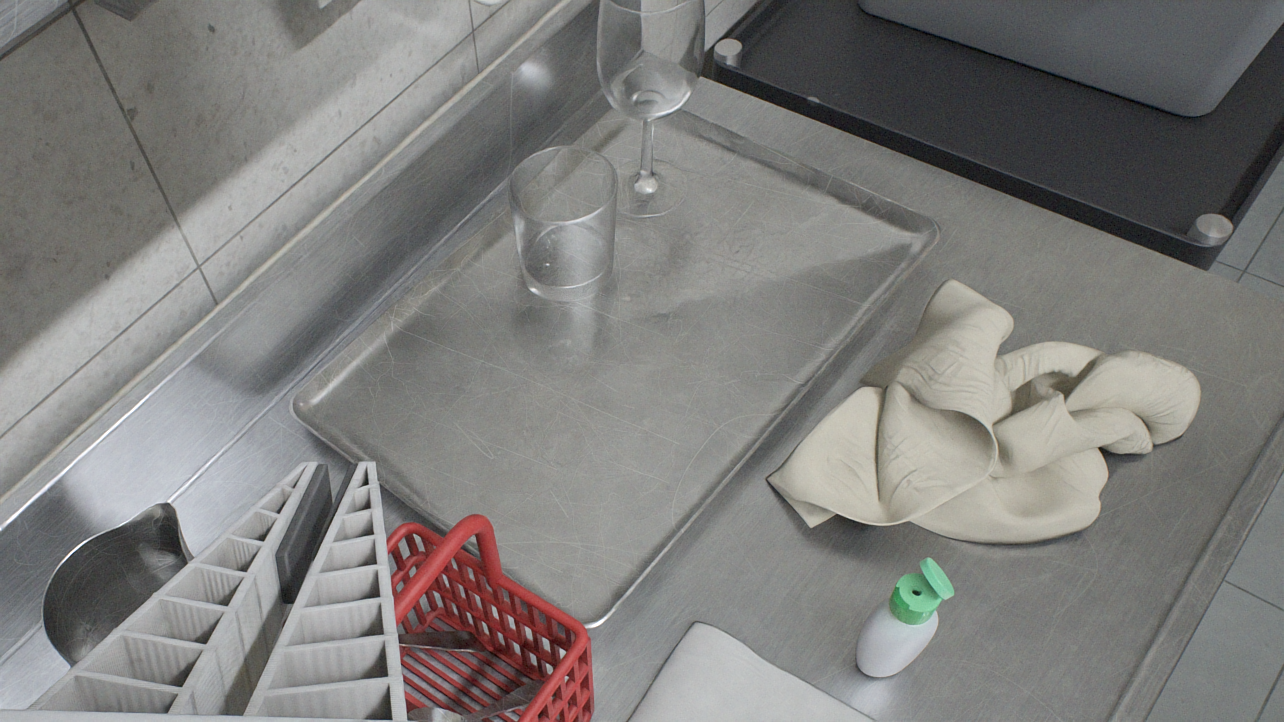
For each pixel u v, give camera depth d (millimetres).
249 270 763
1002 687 624
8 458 678
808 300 793
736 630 666
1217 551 642
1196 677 1449
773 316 789
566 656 541
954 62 944
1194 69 830
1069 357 679
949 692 627
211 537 757
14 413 663
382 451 772
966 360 655
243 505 768
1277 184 1885
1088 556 660
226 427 787
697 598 681
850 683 638
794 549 690
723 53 948
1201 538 656
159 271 696
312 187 769
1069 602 646
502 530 723
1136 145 862
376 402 797
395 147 802
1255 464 672
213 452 790
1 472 679
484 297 839
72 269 641
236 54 653
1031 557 665
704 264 826
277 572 170
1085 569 656
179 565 665
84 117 593
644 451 741
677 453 737
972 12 918
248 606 155
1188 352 729
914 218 805
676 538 682
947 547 676
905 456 671
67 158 598
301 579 177
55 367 669
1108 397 664
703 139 896
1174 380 663
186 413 744
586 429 758
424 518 741
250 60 664
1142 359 670
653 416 756
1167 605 637
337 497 184
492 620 640
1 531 665
